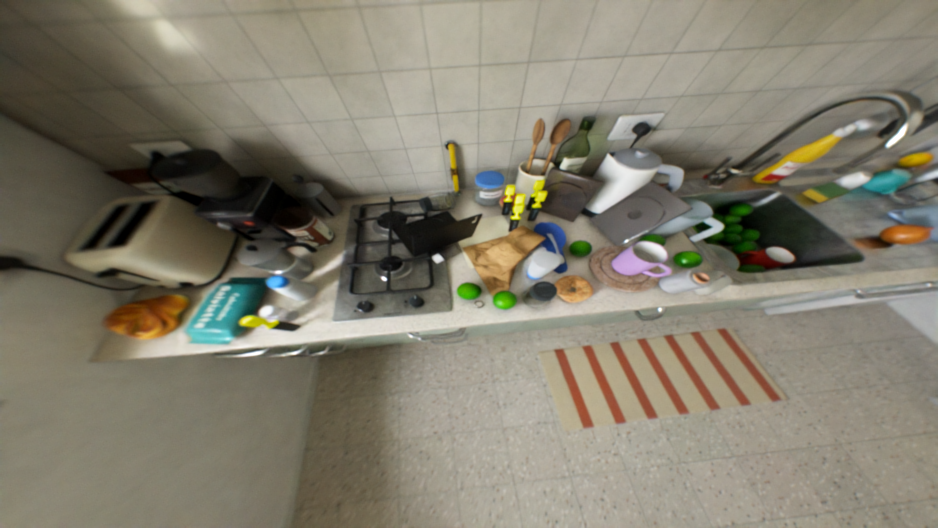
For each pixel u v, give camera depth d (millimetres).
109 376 576
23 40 392
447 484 1057
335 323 586
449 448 1126
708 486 1034
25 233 494
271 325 505
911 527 956
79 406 526
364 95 522
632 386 1247
